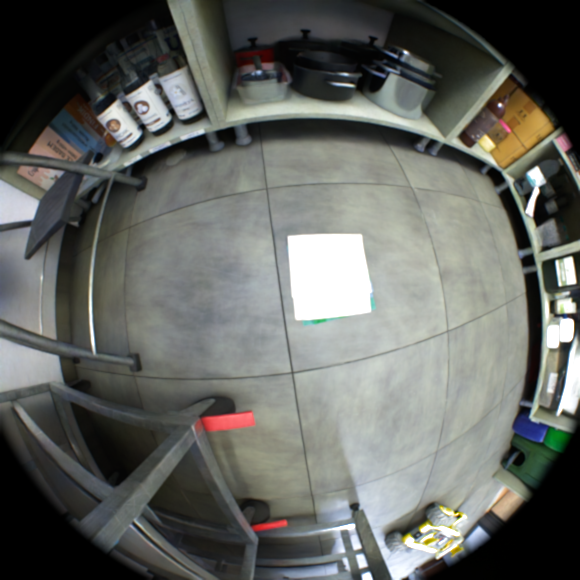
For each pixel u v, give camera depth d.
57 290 0.320
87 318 0.371
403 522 0.262
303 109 0.320
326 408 0.354
